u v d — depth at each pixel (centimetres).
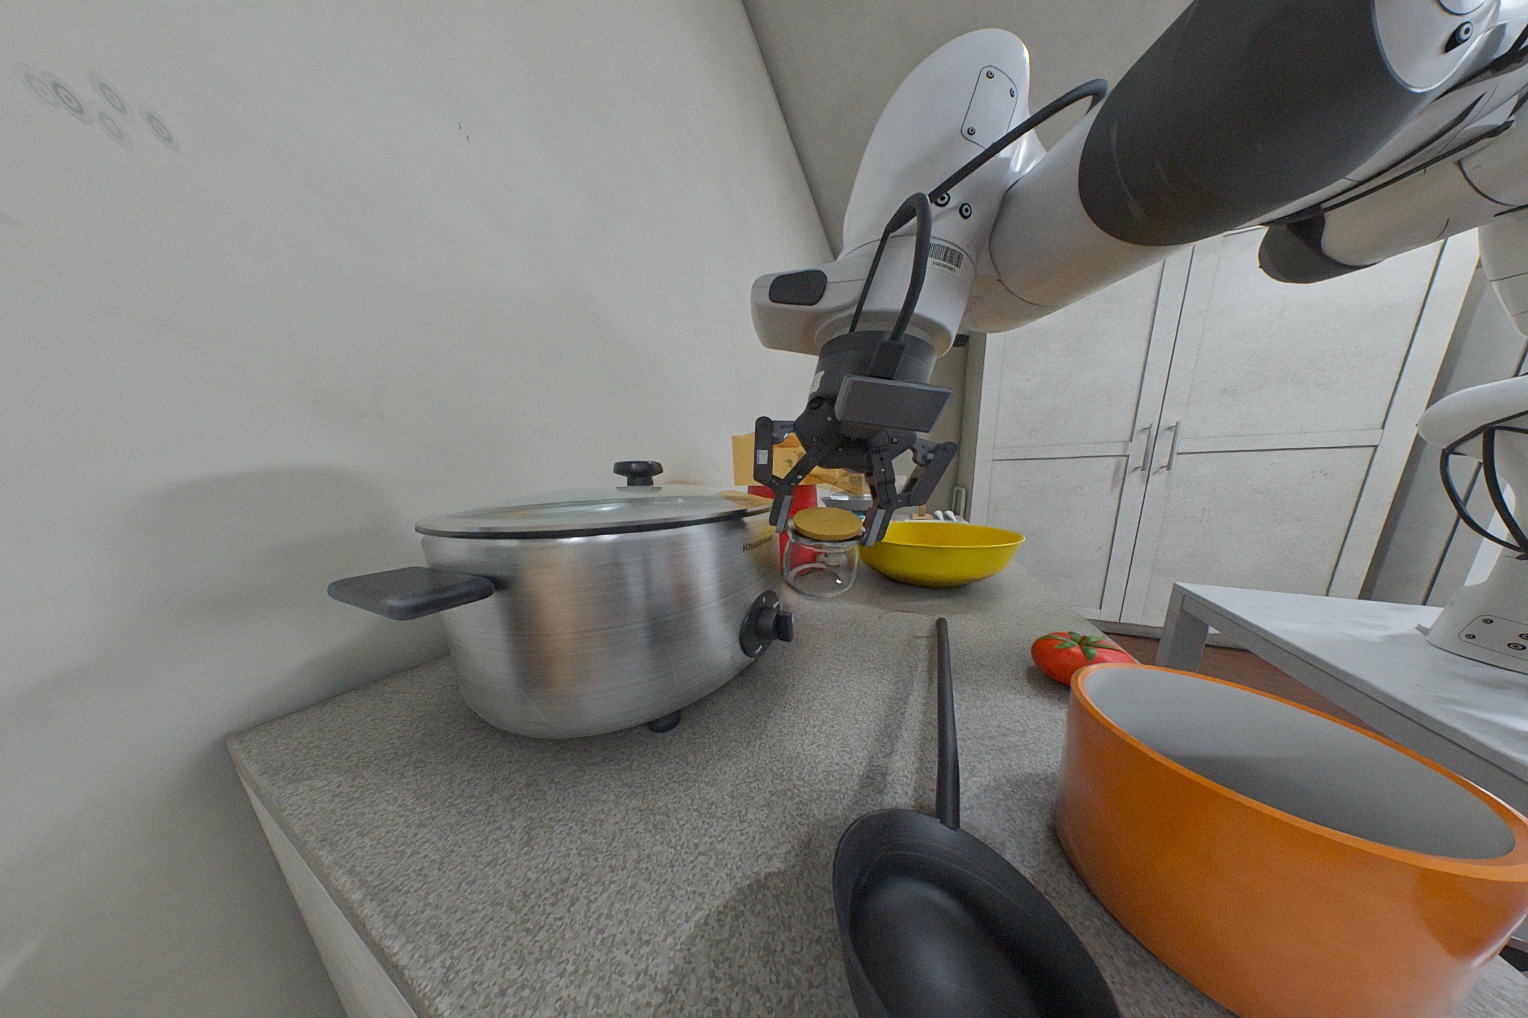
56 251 16.9
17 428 16.3
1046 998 9.2
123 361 18.4
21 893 16.9
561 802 16.2
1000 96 15.5
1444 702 27.2
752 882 12.8
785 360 109.6
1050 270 18.1
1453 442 35.3
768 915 11.8
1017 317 22.4
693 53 60.6
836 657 28.8
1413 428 102.7
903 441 21.4
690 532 19.6
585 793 16.6
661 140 54.4
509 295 35.5
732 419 79.8
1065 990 8.9
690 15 59.4
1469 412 34.0
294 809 16.1
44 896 17.3
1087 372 130.8
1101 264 16.9
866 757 18.4
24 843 16.9
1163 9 77.6
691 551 19.7
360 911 12.2
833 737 19.9
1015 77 15.7
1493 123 21.2
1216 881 9.0
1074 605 147.9
